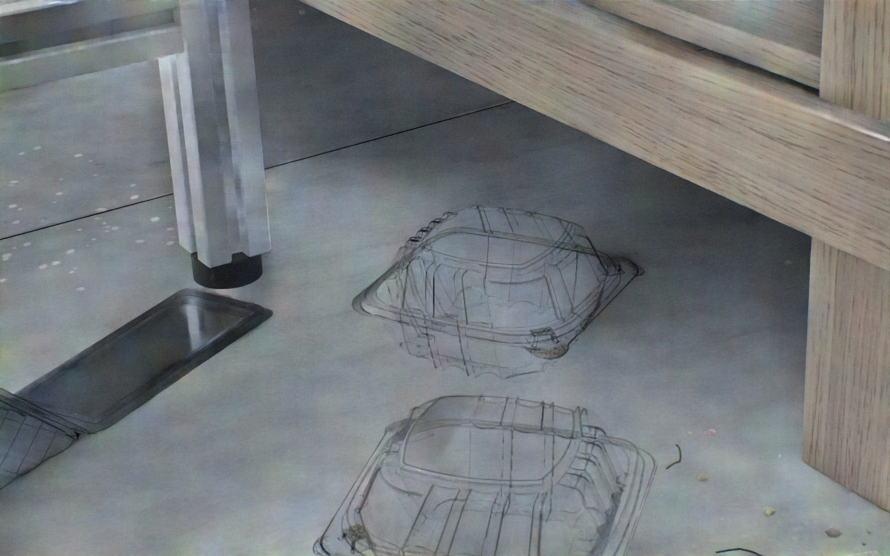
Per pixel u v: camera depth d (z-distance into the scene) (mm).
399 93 1652
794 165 977
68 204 1453
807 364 1035
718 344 1197
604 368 1174
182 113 1253
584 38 1105
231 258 1294
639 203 1408
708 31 1042
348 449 1097
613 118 1101
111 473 1085
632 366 1175
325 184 1469
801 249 1322
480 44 1203
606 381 1159
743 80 1000
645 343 1203
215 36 1240
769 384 1147
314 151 1534
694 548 990
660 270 1301
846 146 940
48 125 1613
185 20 1213
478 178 1467
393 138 1553
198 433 1122
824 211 967
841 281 993
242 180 1277
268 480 1070
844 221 956
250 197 1284
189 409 1149
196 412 1146
